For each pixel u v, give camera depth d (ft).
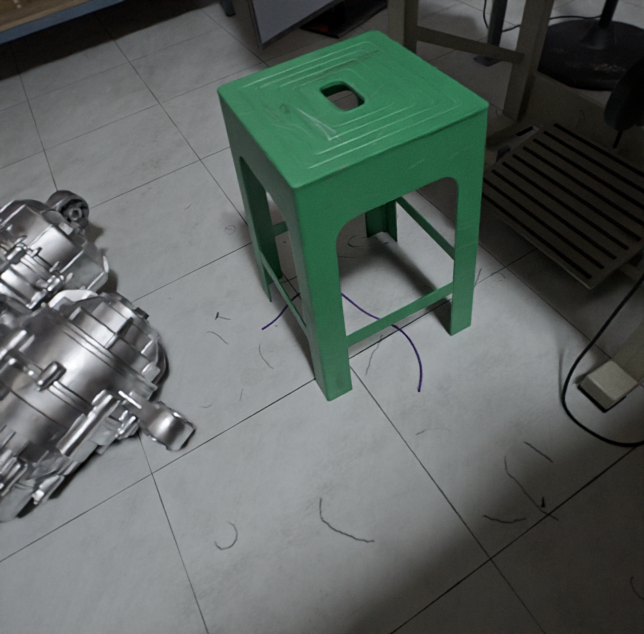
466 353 2.775
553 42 4.566
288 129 1.776
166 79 5.282
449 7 5.553
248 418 2.688
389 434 2.537
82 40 6.260
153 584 2.226
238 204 3.820
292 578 2.177
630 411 2.455
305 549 2.245
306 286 1.984
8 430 2.069
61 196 3.158
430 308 2.995
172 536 2.349
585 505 2.215
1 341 2.127
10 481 2.064
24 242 2.582
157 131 4.639
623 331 2.739
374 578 2.139
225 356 2.958
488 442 2.449
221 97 1.985
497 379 2.653
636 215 2.817
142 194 4.054
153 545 2.333
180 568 2.256
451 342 2.831
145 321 2.515
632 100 1.598
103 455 2.652
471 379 2.672
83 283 2.836
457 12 5.450
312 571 2.185
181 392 2.839
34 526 2.454
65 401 2.081
